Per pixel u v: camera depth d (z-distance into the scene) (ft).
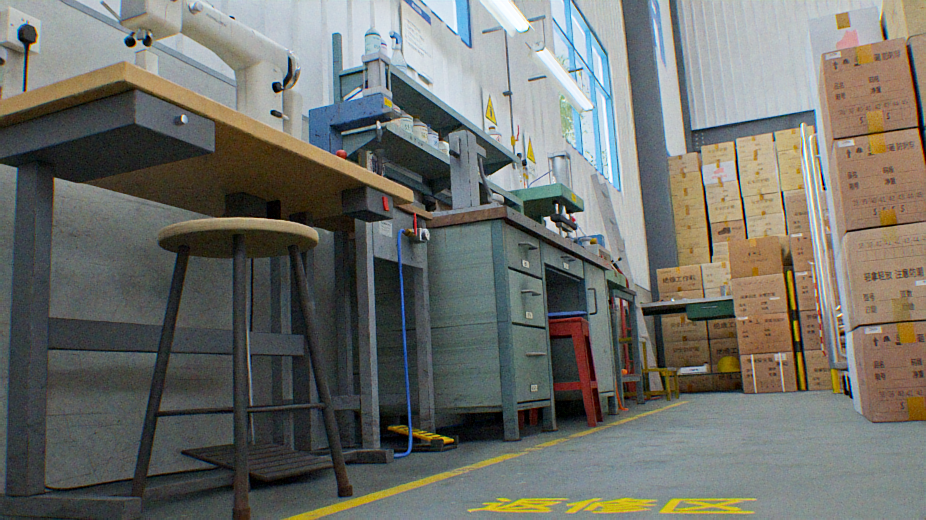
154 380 4.475
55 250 5.928
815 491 3.803
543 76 18.324
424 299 8.658
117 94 4.277
